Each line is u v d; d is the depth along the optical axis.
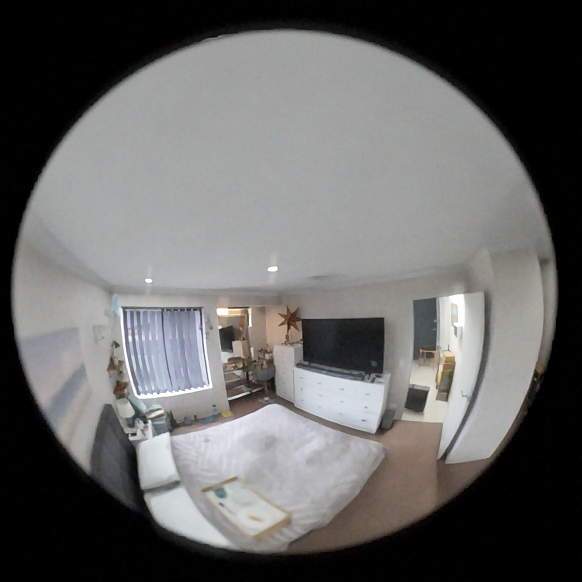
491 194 0.165
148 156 0.194
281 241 0.860
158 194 0.345
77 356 0.434
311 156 0.301
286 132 0.226
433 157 0.195
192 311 2.423
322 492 0.463
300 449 1.026
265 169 0.345
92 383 0.556
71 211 0.166
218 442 1.070
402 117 0.123
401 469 0.640
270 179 0.387
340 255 1.140
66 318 0.392
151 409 1.359
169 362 2.025
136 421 0.990
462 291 1.234
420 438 0.993
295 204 0.523
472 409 0.494
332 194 0.460
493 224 0.315
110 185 0.208
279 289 3.116
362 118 0.163
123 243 0.561
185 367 2.167
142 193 0.310
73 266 0.477
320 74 0.072
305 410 2.391
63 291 0.369
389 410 1.713
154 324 1.929
